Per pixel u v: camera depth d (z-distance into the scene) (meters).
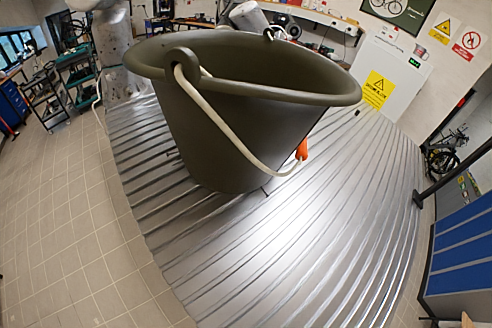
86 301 0.596
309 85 0.258
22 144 1.171
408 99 0.784
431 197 1.573
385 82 0.879
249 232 0.282
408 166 0.476
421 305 0.670
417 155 0.559
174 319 0.685
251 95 0.090
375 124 0.624
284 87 0.311
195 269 0.232
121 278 0.762
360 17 0.939
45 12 1.843
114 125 0.389
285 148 0.193
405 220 0.316
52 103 1.346
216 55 0.289
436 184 0.291
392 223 0.318
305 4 1.153
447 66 0.534
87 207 0.978
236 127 0.146
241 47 0.286
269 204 0.307
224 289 0.210
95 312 0.574
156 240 0.239
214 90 0.090
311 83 0.253
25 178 0.936
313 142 0.442
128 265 0.822
